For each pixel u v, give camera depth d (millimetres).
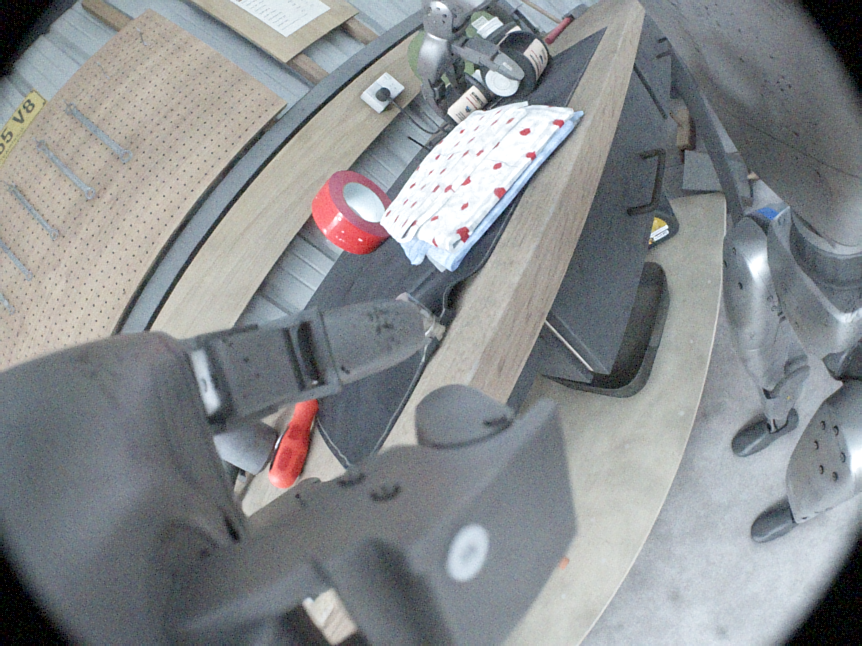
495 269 234
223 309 719
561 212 227
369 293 432
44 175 436
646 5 114
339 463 240
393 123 1005
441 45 344
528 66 401
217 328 712
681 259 861
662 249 941
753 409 611
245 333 81
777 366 335
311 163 809
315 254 905
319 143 816
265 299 842
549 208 225
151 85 564
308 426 308
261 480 354
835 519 261
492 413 54
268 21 714
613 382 847
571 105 303
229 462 353
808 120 61
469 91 579
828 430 128
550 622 549
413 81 944
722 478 590
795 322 177
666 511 663
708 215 837
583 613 515
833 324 122
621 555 552
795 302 168
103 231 550
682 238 891
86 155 500
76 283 518
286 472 263
